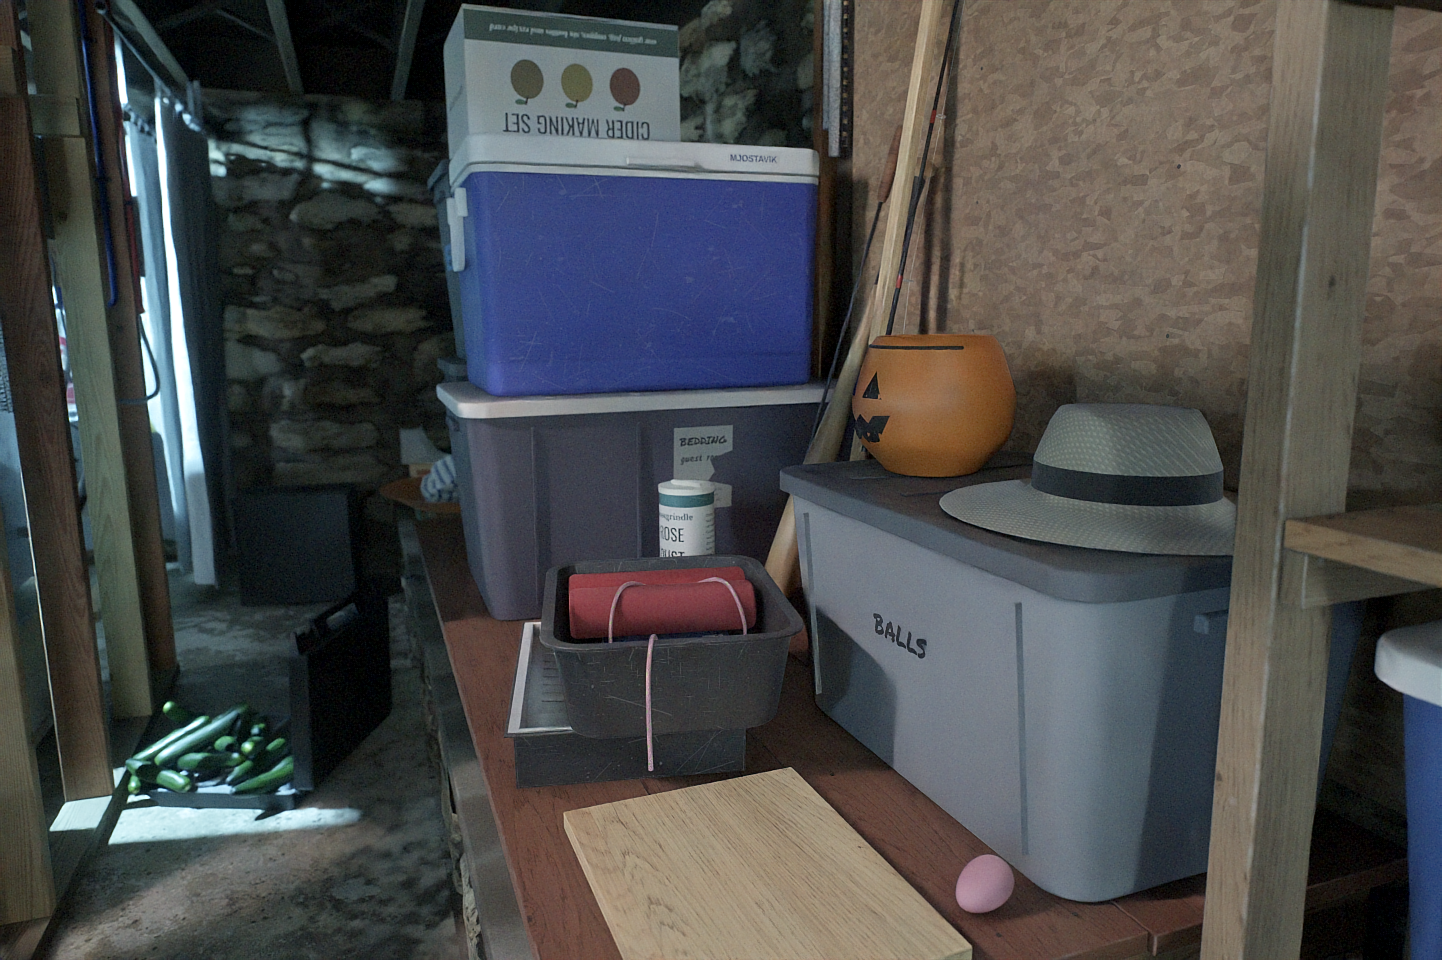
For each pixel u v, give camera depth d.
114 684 2.552
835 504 1.128
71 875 1.853
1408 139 0.908
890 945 0.787
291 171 4.357
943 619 0.972
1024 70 1.407
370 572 4.141
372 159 4.454
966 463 1.186
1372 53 0.640
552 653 1.383
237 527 3.581
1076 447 0.940
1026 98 1.408
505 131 2.019
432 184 2.207
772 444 1.771
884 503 1.049
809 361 1.844
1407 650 0.646
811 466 1.301
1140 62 1.204
